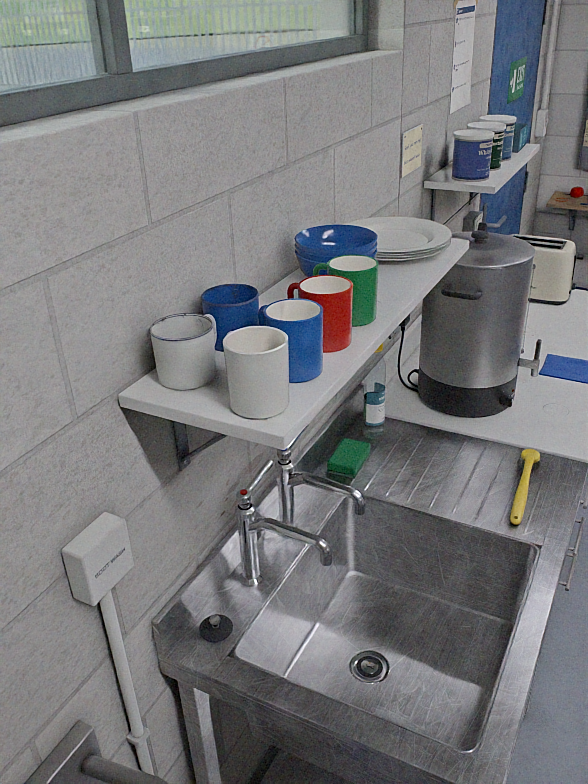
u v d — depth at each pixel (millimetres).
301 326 928
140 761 1195
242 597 1303
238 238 1169
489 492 1546
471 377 1746
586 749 1956
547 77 3232
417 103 1809
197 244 1068
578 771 1901
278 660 1375
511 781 1885
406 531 1534
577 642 2281
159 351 946
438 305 1708
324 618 1537
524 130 2300
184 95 1016
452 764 1004
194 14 1125
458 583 1526
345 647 1466
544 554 1371
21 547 864
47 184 787
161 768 1296
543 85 3307
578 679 2158
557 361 2063
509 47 2573
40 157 770
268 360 854
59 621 955
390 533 1557
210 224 1088
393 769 1033
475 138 1886
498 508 1498
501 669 1144
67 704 1007
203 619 1260
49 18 877
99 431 952
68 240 832
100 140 845
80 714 1039
